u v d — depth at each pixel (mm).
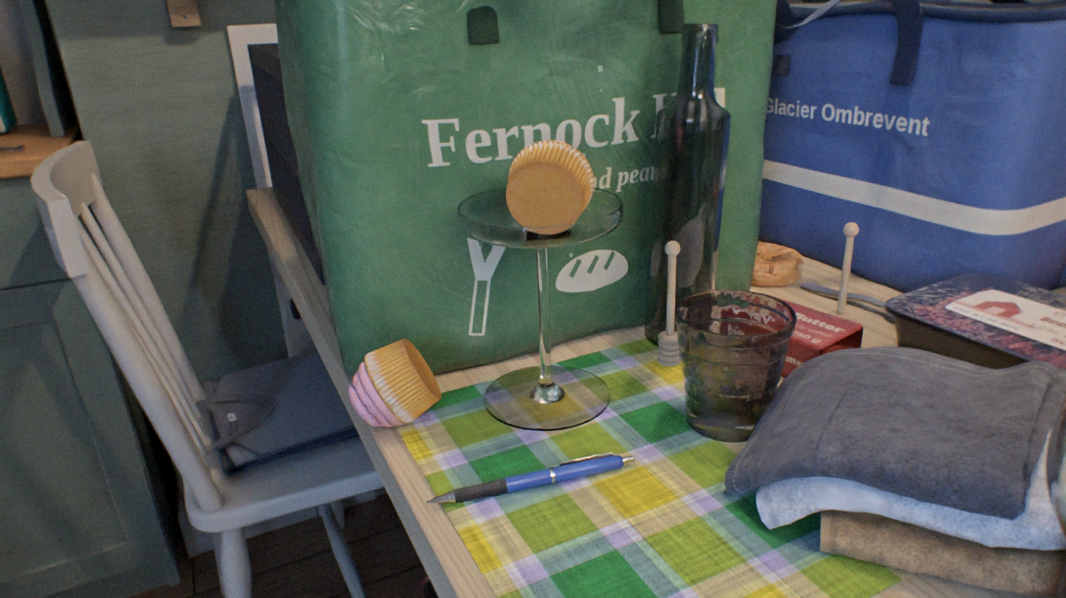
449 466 496
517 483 463
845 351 512
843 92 768
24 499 1236
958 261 691
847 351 510
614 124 602
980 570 373
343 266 557
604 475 481
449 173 561
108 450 1264
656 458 497
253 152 1296
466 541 426
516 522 440
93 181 1053
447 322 602
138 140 1223
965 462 367
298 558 1484
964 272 689
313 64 513
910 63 693
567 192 485
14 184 1077
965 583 384
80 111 1172
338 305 574
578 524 437
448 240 577
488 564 408
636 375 607
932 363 476
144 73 1195
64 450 1239
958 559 378
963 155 666
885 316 703
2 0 1351
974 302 607
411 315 587
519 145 577
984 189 655
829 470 398
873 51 729
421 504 461
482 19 532
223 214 1322
